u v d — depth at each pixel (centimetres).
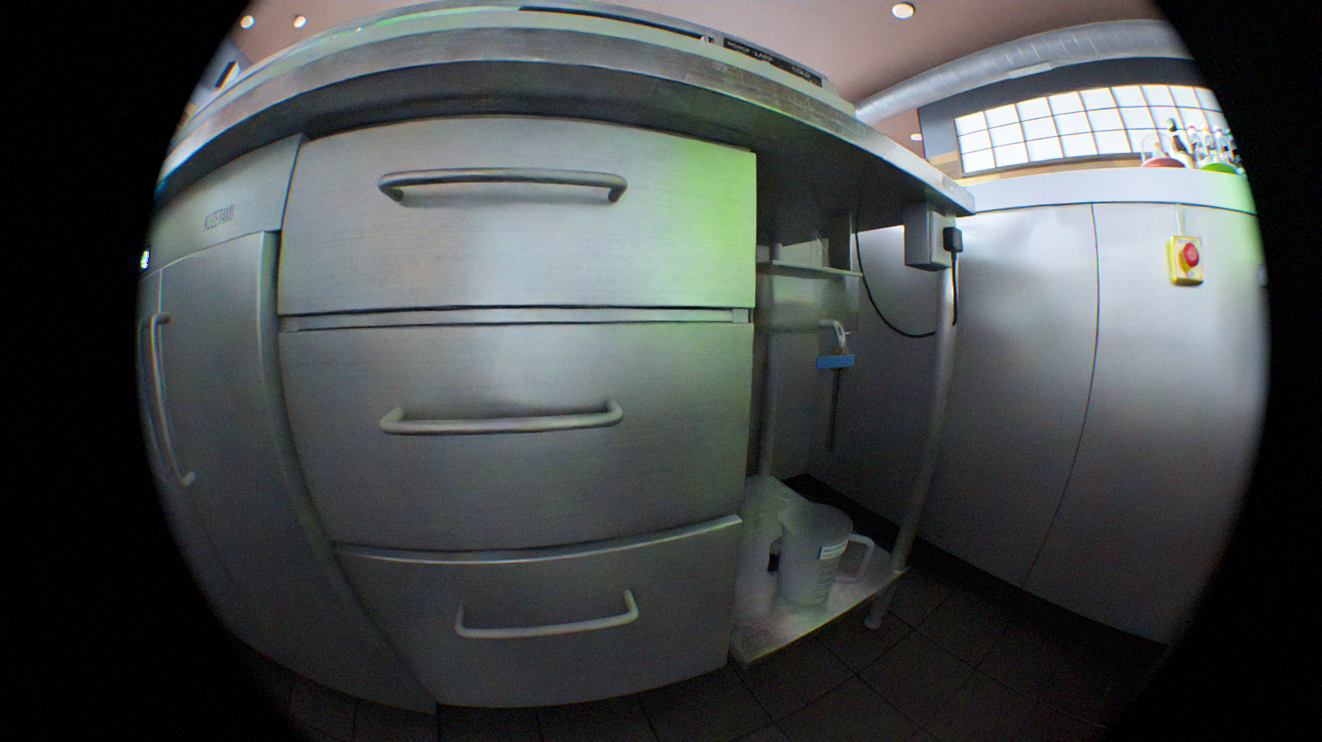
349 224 18.2
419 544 22.9
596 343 29.3
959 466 66.4
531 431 23.5
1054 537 39.4
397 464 22.1
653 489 33.1
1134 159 79.3
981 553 55.9
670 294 31.7
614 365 30.2
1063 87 116.0
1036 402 49.6
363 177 18.1
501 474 26.6
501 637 22.6
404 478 22.4
